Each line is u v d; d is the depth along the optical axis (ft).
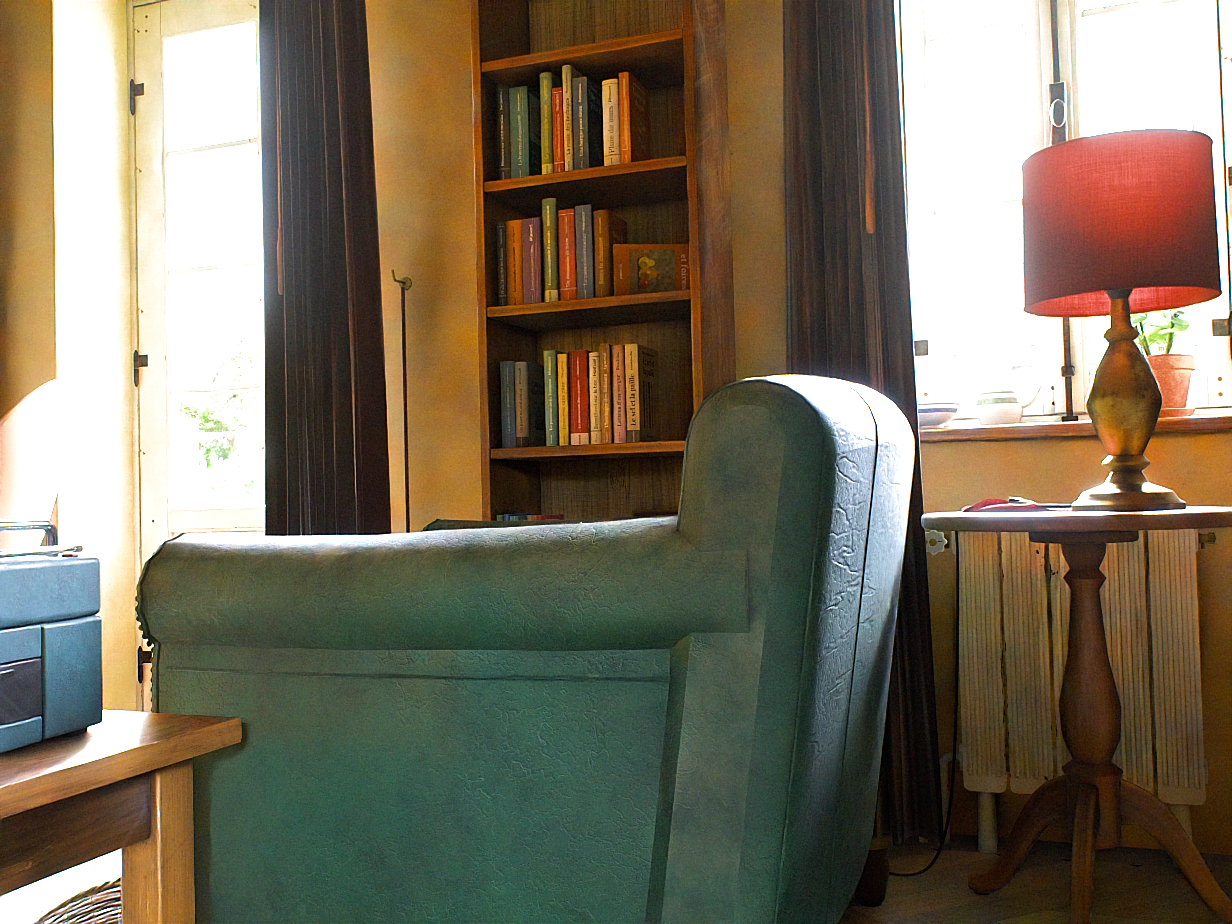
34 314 9.908
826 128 6.959
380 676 4.327
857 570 4.232
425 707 4.265
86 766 3.577
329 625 4.340
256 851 4.515
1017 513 5.338
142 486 10.542
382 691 4.331
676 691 3.891
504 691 4.152
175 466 10.501
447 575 4.167
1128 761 6.493
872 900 5.917
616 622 3.933
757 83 7.690
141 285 10.592
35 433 7.973
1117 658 6.524
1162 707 6.430
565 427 7.315
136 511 10.552
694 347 6.913
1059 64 7.825
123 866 4.066
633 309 7.261
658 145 7.853
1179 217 5.002
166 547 4.749
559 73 7.526
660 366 7.816
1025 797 7.011
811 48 7.104
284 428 8.456
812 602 3.819
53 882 6.676
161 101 10.555
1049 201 5.242
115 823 3.870
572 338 8.050
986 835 6.762
